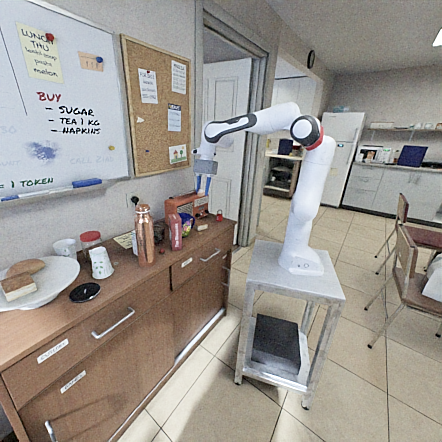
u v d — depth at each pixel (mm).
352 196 4082
